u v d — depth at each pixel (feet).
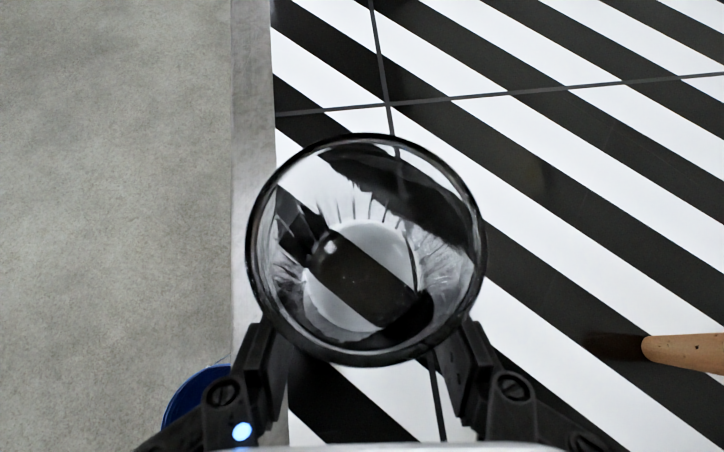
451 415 0.556
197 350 3.332
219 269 3.580
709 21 0.829
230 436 0.269
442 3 0.834
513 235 0.653
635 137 0.725
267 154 0.703
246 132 0.718
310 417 0.552
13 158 3.943
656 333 0.601
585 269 0.635
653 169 0.702
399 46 0.791
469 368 0.336
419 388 0.568
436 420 0.554
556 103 0.748
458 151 0.708
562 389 0.571
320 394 0.563
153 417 3.148
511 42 0.800
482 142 0.715
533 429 0.278
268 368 0.330
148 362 3.292
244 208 0.666
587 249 0.647
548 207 0.672
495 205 0.672
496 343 0.592
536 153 0.709
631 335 0.600
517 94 0.754
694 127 0.735
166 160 3.963
